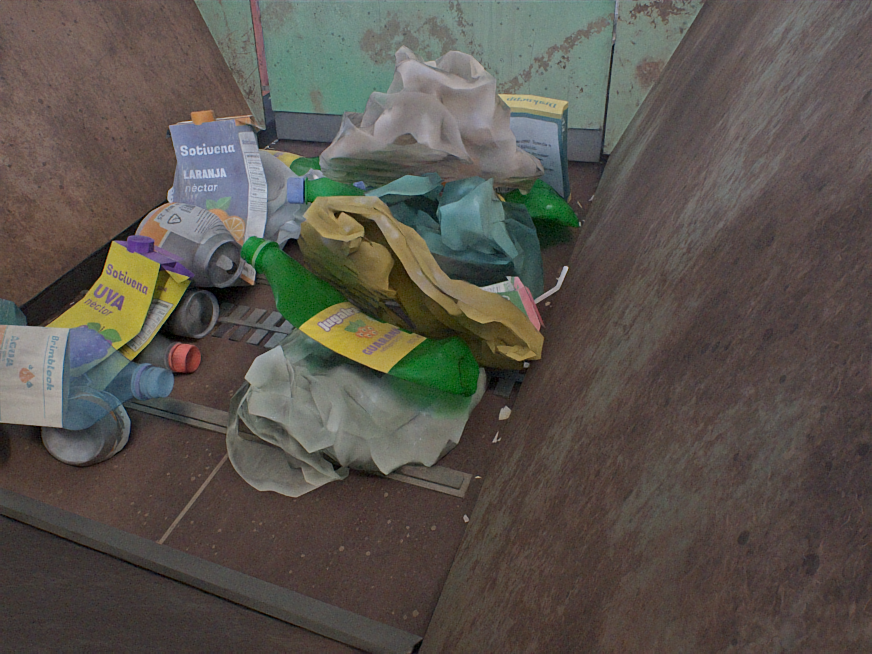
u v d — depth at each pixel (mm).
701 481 177
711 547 155
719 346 212
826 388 145
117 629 309
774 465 149
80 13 863
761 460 155
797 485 137
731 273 236
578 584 218
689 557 162
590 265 545
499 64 905
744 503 152
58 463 590
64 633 285
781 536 133
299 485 543
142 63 924
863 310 148
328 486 540
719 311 228
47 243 769
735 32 479
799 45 306
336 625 400
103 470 579
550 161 776
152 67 936
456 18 900
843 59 243
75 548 452
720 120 377
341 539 500
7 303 687
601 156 961
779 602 124
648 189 477
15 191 752
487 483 467
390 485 535
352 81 999
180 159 774
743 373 186
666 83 706
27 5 808
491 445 557
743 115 335
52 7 834
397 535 498
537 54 880
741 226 252
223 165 763
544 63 881
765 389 170
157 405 630
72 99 830
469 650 296
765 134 284
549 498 303
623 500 220
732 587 140
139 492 555
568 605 217
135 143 889
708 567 152
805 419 147
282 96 1057
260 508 530
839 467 128
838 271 167
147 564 443
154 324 656
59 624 294
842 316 154
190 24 1007
